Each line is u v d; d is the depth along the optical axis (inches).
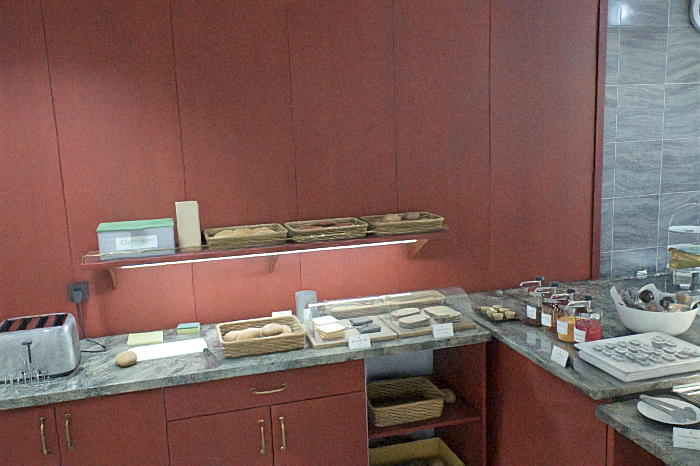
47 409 94.12
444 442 127.13
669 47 140.30
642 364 89.25
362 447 109.14
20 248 111.17
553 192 138.13
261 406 103.23
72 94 109.61
